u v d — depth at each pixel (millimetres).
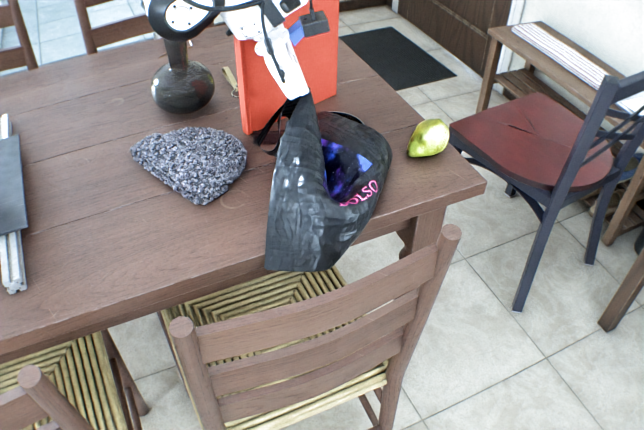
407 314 853
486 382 1568
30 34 3084
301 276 1238
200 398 738
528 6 2307
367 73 1289
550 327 1707
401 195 991
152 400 1497
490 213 2065
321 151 923
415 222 1092
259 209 956
